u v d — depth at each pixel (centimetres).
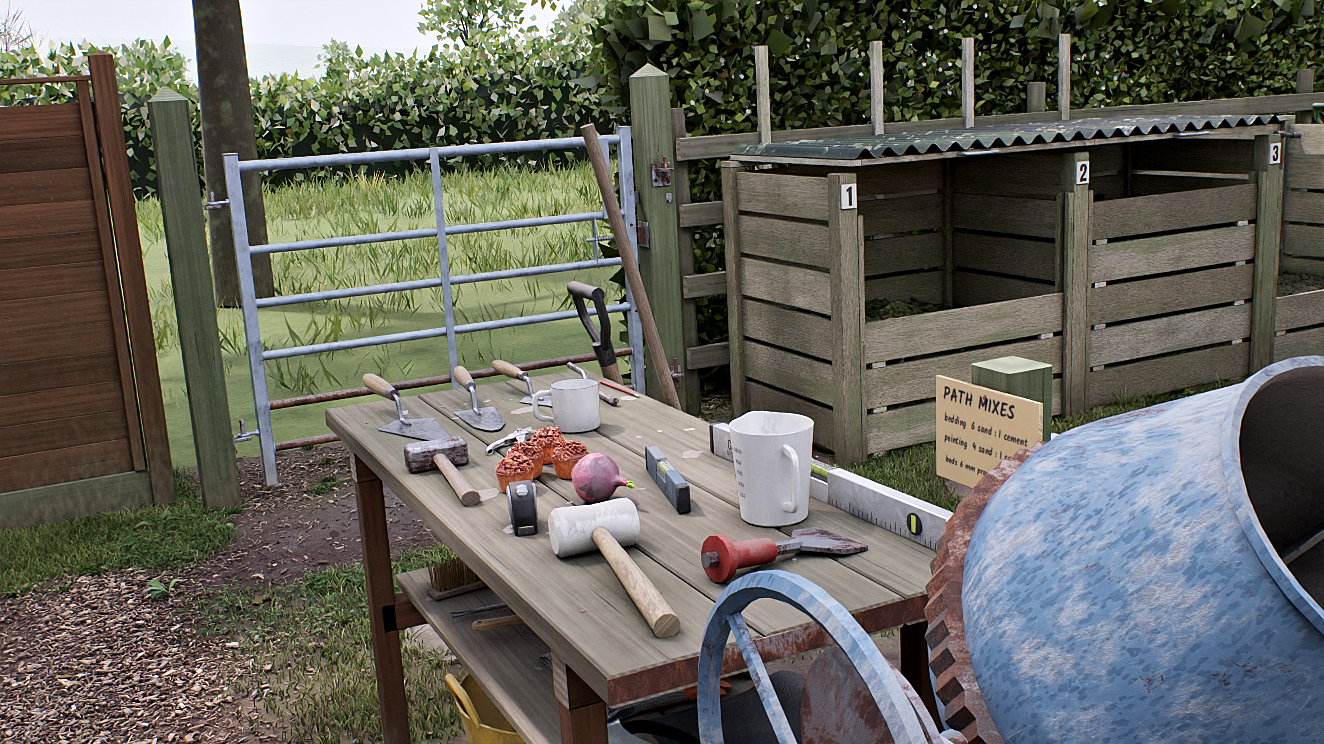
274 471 456.1
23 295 423.4
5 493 430.8
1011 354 488.5
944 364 474.6
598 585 155.9
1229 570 86.7
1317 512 119.2
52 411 433.6
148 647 335.6
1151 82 674.2
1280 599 84.2
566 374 273.9
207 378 436.6
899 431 470.4
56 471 437.4
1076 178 483.5
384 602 246.8
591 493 183.9
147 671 323.3
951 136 495.5
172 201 421.7
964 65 569.8
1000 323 483.2
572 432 225.7
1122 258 505.9
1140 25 672.3
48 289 426.4
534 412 228.0
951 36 605.4
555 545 165.2
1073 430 112.5
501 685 205.7
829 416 468.5
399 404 239.6
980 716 100.6
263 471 456.6
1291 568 123.8
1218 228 528.5
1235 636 86.2
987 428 162.7
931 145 450.8
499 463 193.4
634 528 165.6
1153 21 655.2
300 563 393.1
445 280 472.2
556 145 483.0
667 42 556.1
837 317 449.3
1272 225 537.7
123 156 426.3
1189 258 522.8
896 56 598.7
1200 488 90.2
